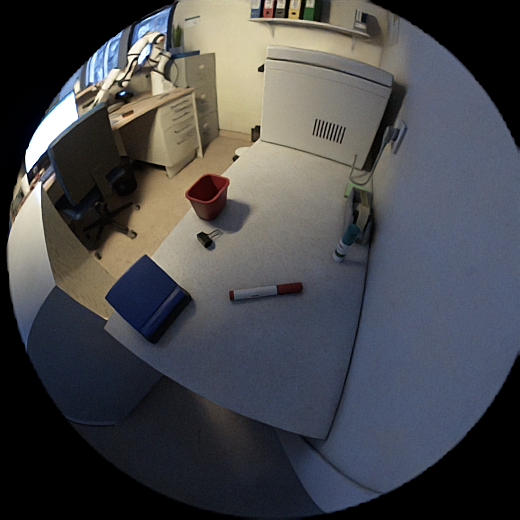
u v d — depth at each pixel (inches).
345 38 40.57
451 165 7.37
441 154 8.48
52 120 19.68
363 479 4.06
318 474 6.61
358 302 15.07
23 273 8.79
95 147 29.49
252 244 17.39
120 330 12.07
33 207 13.47
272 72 19.55
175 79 52.75
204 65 55.65
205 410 31.13
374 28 32.33
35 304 7.96
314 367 12.20
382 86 16.43
